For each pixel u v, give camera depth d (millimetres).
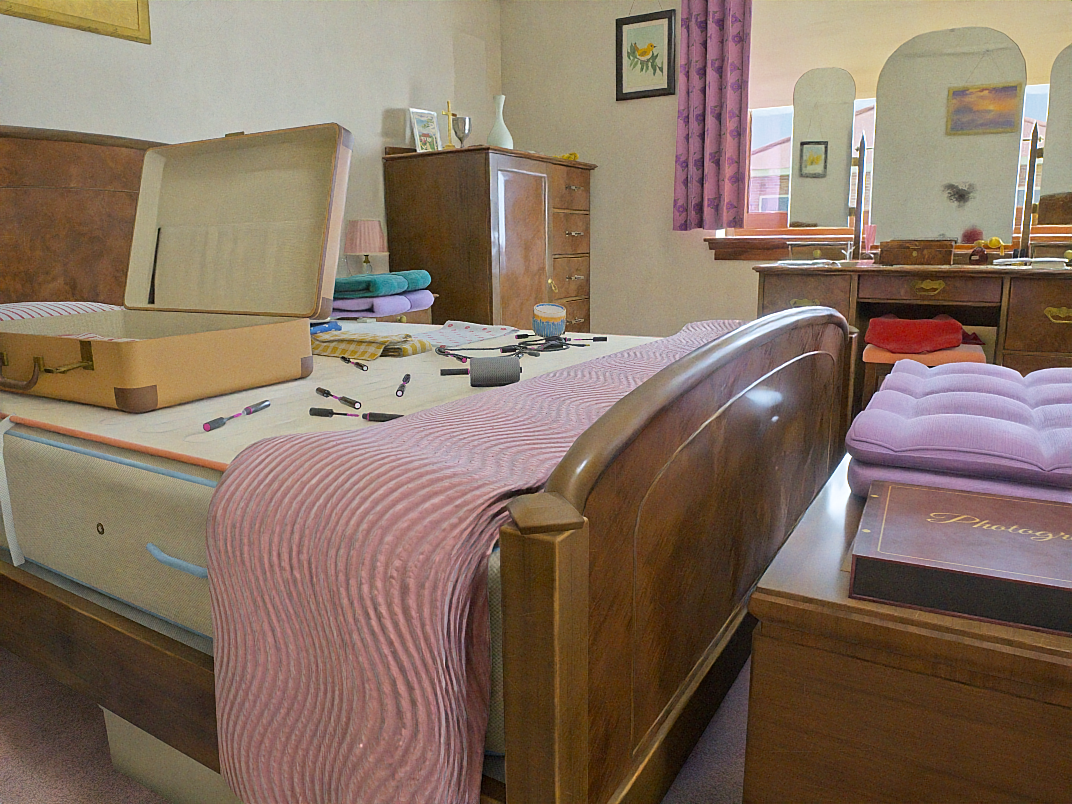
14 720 1322
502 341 1943
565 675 596
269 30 2700
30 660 1141
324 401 1221
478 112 3824
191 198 1697
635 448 721
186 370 1182
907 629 662
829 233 3378
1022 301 2463
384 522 652
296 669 707
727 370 957
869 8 3090
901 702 684
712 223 3426
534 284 3343
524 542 578
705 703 980
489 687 669
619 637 731
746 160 3267
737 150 3321
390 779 650
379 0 3155
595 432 659
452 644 624
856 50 3145
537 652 590
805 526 884
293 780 729
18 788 1149
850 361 1751
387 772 650
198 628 936
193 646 946
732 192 3351
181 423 1079
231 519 742
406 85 3349
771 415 1184
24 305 1768
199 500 879
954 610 665
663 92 3508
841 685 711
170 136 2416
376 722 646
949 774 672
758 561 1201
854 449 946
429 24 3441
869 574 695
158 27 2341
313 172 1514
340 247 3104
